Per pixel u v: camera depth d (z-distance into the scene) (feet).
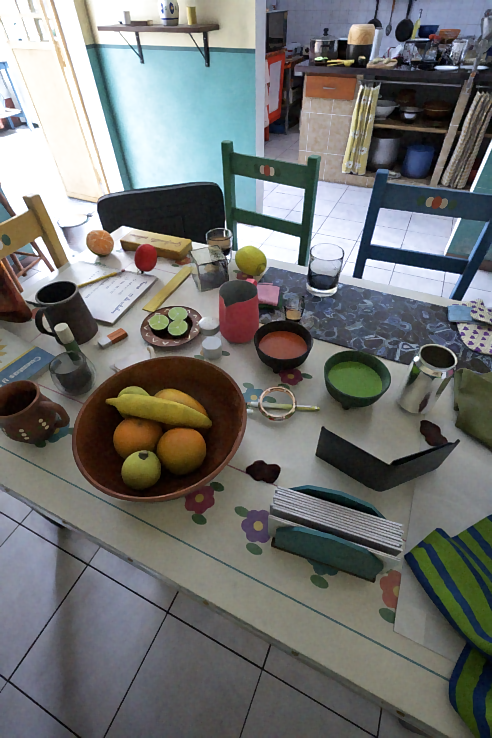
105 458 1.765
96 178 9.627
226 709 3.004
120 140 9.127
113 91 8.321
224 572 1.510
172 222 4.389
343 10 13.481
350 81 9.188
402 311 2.695
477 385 2.096
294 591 1.458
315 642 1.344
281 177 3.845
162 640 3.330
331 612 1.408
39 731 2.931
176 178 9.195
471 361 2.326
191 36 6.471
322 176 11.121
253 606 1.425
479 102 8.293
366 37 8.676
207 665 3.201
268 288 2.838
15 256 7.199
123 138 9.052
